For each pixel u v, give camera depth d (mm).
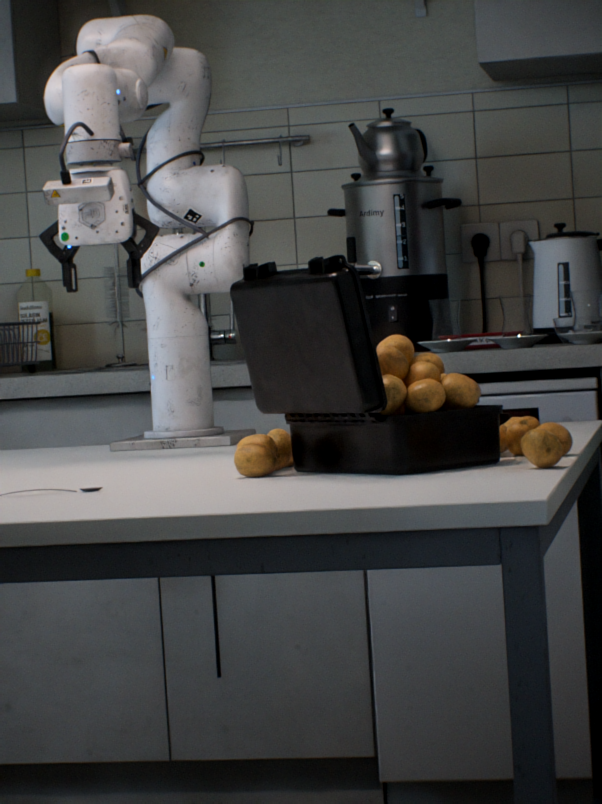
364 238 4116
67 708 3975
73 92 2752
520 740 1928
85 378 3894
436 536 1933
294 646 3883
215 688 3917
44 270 4538
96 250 4513
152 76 2980
